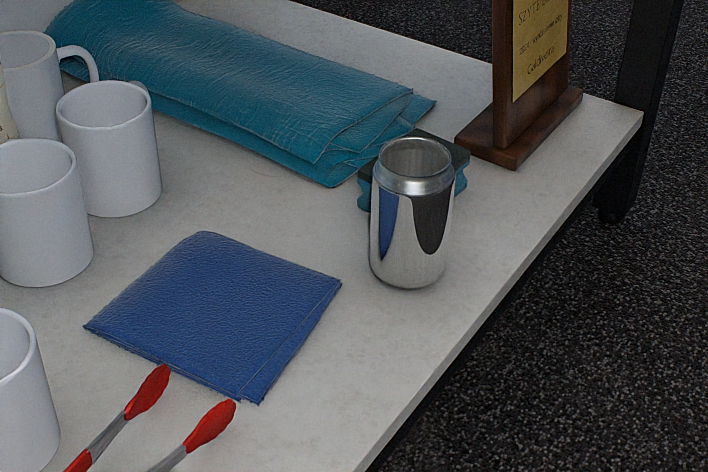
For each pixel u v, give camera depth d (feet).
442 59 3.720
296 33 3.862
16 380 2.048
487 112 3.335
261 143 3.203
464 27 5.054
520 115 3.182
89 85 2.933
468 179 3.126
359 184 2.946
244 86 3.315
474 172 3.156
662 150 4.212
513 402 3.105
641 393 3.143
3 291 2.690
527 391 3.142
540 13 3.093
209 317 2.578
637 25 3.304
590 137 3.323
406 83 3.579
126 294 2.646
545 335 3.338
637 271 3.601
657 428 3.033
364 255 2.830
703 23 5.129
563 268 3.607
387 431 2.347
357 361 2.508
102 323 2.557
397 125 3.236
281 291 2.658
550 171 3.166
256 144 3.204
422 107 3.394
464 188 3.067
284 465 2.253
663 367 3.232
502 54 2.974
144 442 2.298
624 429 3.028
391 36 3.854
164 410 2.374
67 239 2.655
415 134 3.069
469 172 3.155
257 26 3.902
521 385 3.161
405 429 2.501
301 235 2.896
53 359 2.497
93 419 2.349
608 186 3.707
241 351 2.485
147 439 2.305
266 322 2.567
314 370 2.482
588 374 3.203
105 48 3.519
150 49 3.500
